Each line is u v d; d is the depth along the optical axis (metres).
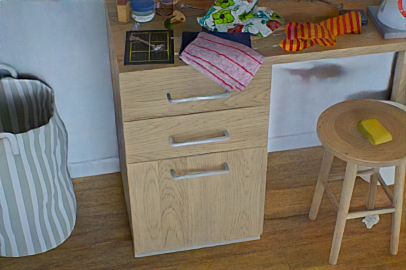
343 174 2.354
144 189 2.122
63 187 2.287
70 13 2.262
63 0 2.230
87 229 2.433
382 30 1.971
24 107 2.383
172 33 1.987
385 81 2.684
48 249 2.334
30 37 2.284
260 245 2.369
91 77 2.419
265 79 1.969
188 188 2.154
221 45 1.871
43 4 2.225
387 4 1.978
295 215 2.484
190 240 2.290
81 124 2.527
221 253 2.342
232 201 2.223
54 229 2.320
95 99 2.476
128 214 2.395
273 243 2.376
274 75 2.566
